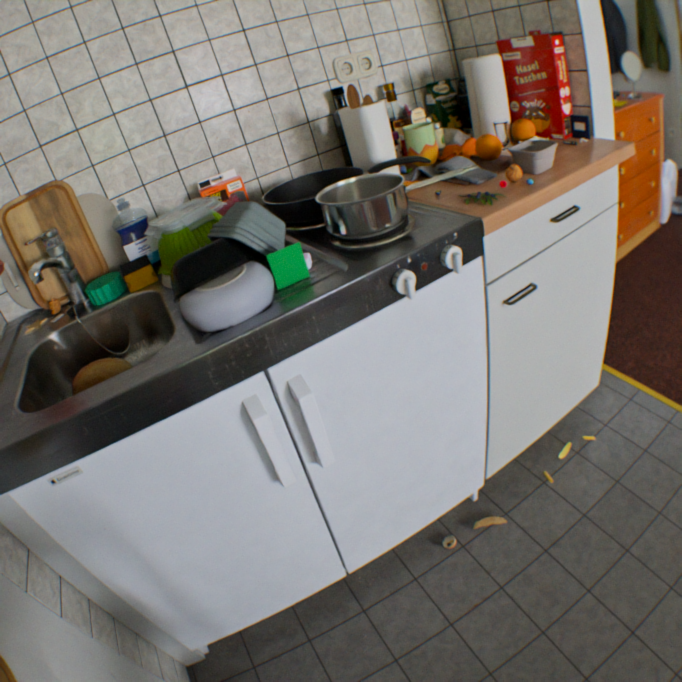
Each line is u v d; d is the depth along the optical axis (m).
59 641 0.557
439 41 1.188
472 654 0.770
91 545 0.672
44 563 0.667
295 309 0.631
